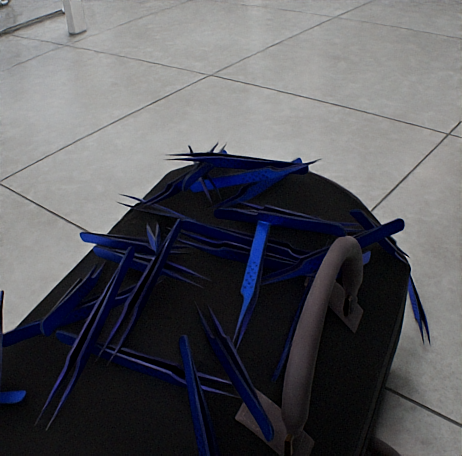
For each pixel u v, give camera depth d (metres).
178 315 0.388
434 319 0.660
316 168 0.970
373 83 1.262
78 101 1.319
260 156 1.021
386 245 0.493
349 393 0.400
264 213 0.424
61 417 0.325
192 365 0.332
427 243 0.778
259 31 1.656
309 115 1.146
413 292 0.685
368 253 0.479
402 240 0.789
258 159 0.504
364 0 1.891
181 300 0.400
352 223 0.468
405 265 0.527
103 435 0.313
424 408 0.560
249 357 0.368
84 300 0.402
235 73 1.377
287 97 1.230
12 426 0.325
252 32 1.653
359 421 0.396
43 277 0.789
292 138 1.068
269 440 0.289
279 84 1.295
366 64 1.366
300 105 1.190
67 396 0.332
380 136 1.049
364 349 0.434
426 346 0.627
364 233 0.421
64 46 1.717
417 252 0.764
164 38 1.677
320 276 0.327
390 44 1.483
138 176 0.999
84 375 0.351
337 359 0.408
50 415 0.328
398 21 1.660
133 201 0.933
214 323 0.382
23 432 0.320
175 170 0.595
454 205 0.847
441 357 0.611
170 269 0.409
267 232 0.428
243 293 0.389
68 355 0.341
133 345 0.368
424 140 1.024
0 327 0.378
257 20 1.758
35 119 1.257
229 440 0.324
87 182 0.998
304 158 1.002
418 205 0.855
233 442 0.325
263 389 0.355
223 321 0.385
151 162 1.037
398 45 1.472
